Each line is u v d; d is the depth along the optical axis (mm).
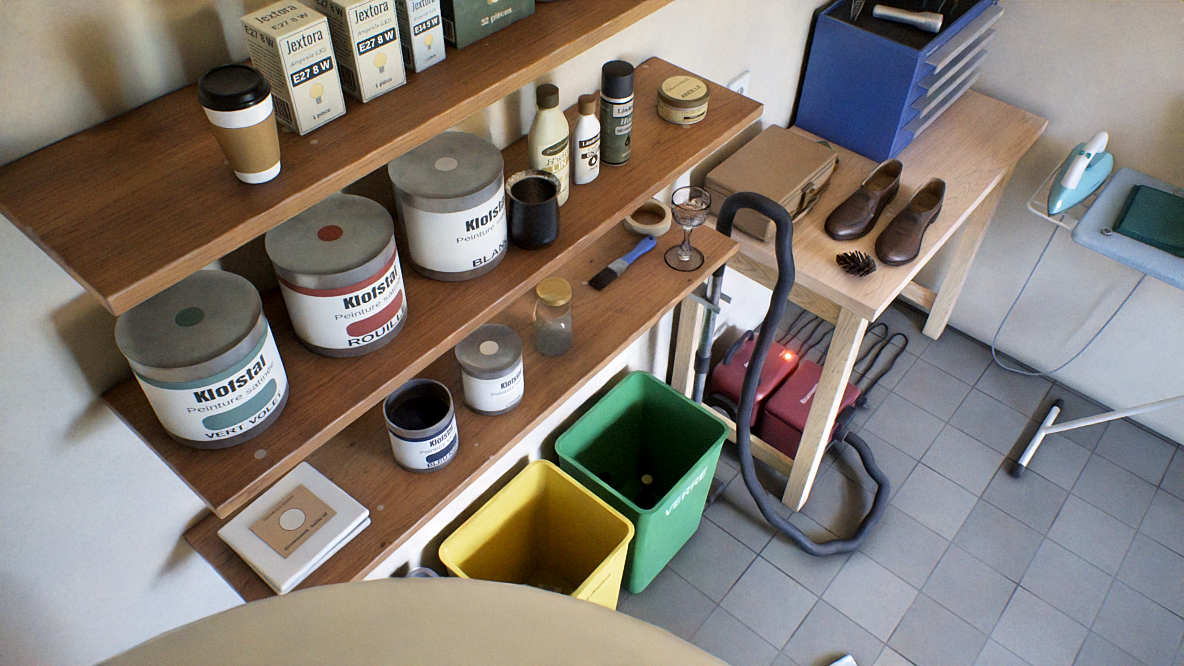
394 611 381
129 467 1242
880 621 2401
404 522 1412
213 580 1504
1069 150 2568
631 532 2047
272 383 1090
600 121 1468
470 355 1503
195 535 1386
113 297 791
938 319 3074
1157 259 2122
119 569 1323
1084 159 2198
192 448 1089
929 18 2174
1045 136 2591
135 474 1257
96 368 1123
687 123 1604
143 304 1043
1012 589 2478
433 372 1630
